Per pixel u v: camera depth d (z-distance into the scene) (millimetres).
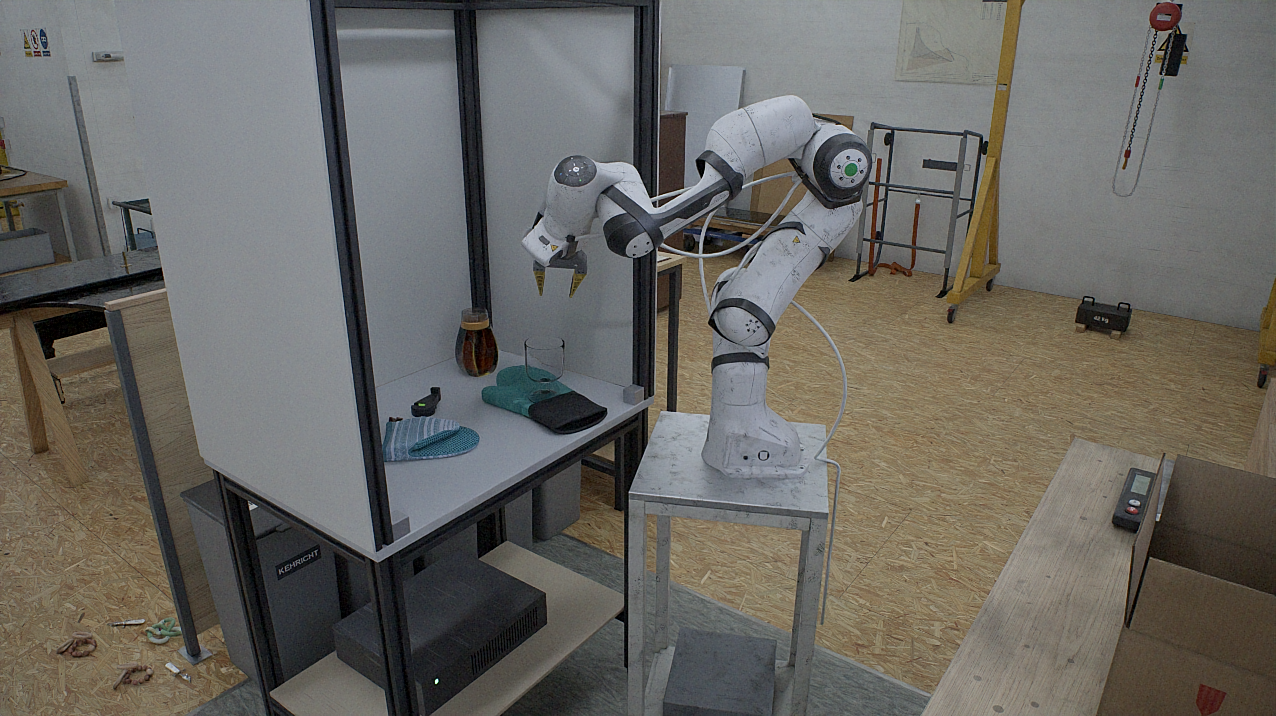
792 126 1434
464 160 2192
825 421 3970
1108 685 1014
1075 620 1242
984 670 1144
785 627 2584
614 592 2371
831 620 2615
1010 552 2959
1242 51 4879
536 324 2268
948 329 5226
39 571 2788
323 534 1588
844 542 3022
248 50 1236
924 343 4984
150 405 2169
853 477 3468
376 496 1435
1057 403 4175
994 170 5333
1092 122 5495
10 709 2196
